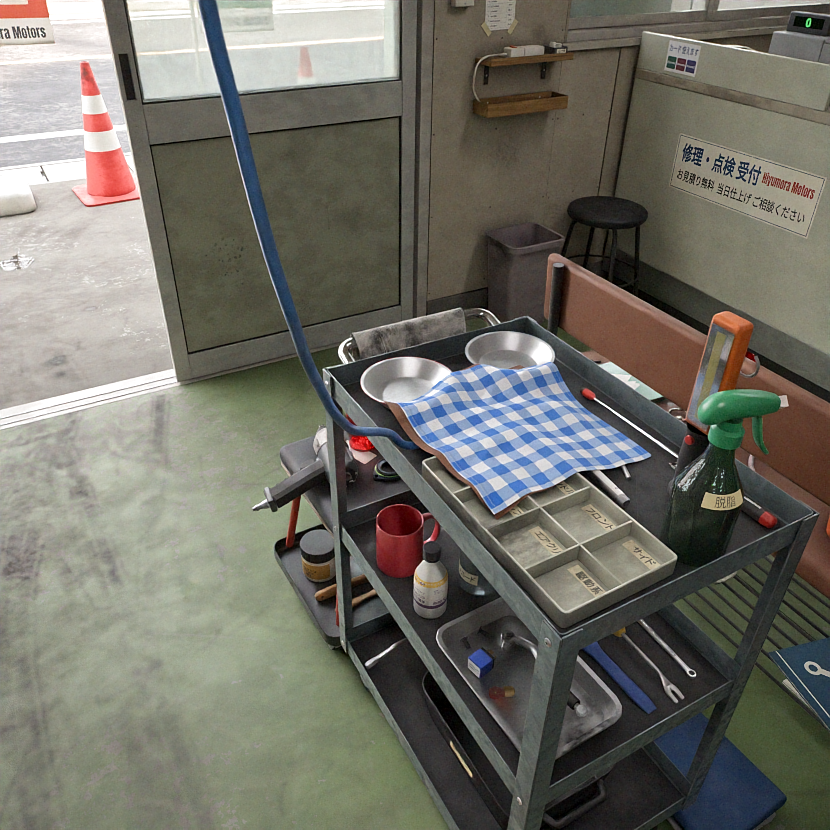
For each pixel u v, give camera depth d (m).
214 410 2.490
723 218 2.695
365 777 1.449
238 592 1.834
